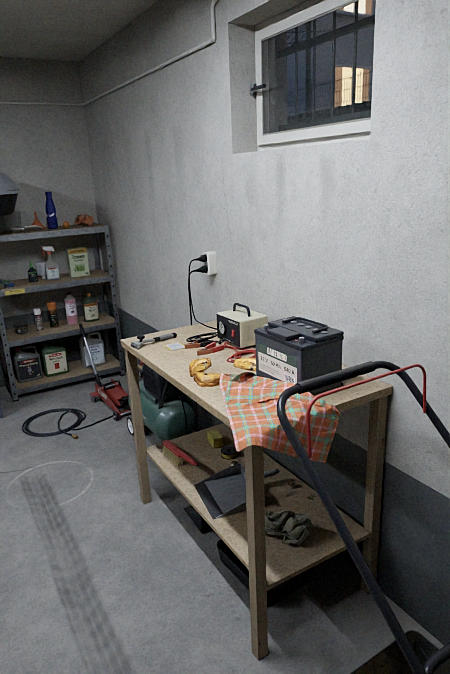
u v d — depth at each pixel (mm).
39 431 3245
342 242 1721
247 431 1392
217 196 2373
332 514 1101
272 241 2066
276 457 2368
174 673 1623
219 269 2491
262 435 1390
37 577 2044
